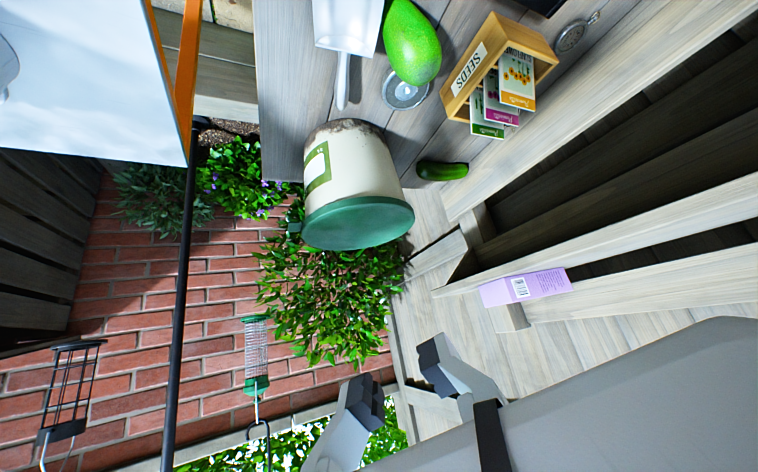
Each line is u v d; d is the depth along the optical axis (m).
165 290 1.097
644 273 0.404
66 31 0.280
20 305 0.752
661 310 0.431
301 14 0.293
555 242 0.463
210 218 1.153
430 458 0.063
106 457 0.857
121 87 0.344
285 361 1.159
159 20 0.870
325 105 0.413
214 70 0.876
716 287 0.339
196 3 0.647
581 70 0.417
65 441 0.838
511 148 0.540
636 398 0.050
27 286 0.776
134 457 0.879
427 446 0.066
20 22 0.266
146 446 0.899
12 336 0.850
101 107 0.364
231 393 1.043
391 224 0.461
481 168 0.616
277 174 0.555
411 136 0.521
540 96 0.479
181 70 0.553
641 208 0.356
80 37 0.287
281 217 1.426
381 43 0.339
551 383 0.598
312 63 0.347
